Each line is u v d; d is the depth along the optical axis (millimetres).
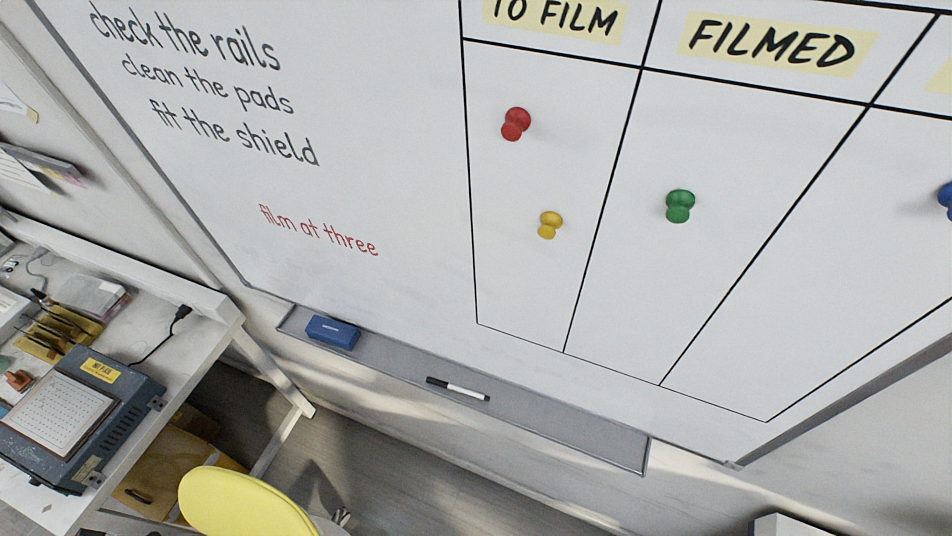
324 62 466
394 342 989
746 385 604
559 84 383
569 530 1611
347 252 765
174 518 1406
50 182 1151
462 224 582
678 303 533
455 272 677
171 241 1079
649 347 626
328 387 1674
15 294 1316
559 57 365
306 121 549
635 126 384
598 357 701
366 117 503
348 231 710
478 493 1696
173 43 535
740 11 294
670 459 936
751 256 440
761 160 364
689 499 1071
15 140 1026
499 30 368
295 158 616
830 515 841
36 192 1264
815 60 298
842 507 798
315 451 1816
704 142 371
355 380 1447
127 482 1425
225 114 603
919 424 555
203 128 649
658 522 1317
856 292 424
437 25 386
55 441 997
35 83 749
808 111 323
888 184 340
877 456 640
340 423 1878
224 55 517
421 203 582
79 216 1276
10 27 681
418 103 459
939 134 303
